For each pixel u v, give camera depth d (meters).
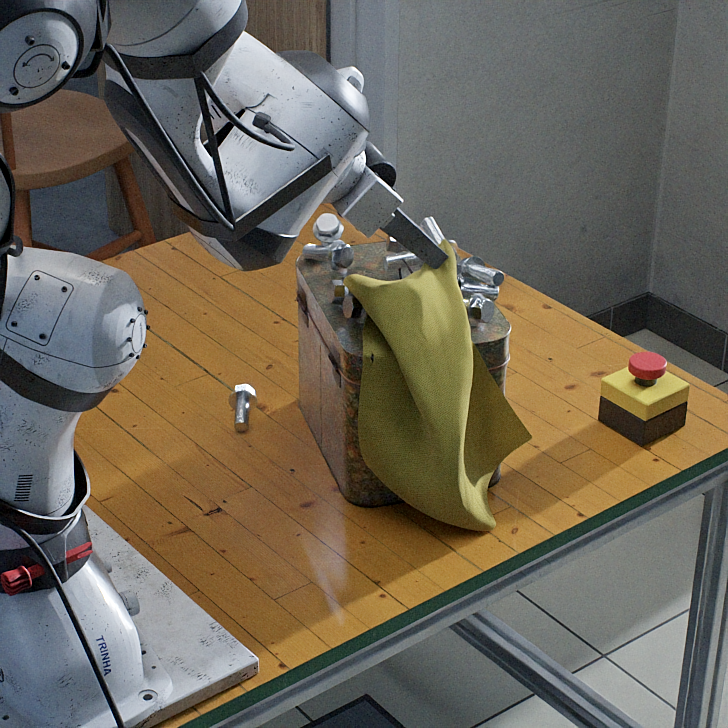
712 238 3.346
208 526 1.711
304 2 2.891
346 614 1.595
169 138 1.281
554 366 1.983
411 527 1.713
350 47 2.882
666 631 2.739
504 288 2.144
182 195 1.347
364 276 1.694
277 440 1.845
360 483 1.728
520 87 3.059
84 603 1.437
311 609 1.601
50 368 1.309
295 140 1.400
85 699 1.423
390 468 1.686
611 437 1.856
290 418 1.883
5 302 1.302
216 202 1.363
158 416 1.884
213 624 1.554
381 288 1.660
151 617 1.562
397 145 2.934
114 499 1.749
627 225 3.408
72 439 1.416
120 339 1.312
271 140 1.326
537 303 2.112
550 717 2.566
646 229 3.450
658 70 3.270
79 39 1.082
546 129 3.146
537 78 3.076
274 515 1.728
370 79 2.884
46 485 1.401
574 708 2.276
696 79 3.251
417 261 1.775
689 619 2.033
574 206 3.285
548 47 3.060
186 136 1.290
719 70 3.198
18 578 1.399
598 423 1.880
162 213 3.651
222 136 1.447
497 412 1.725
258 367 1.975
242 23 1.249
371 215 1.572
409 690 2.615
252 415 1.888
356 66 2.905
